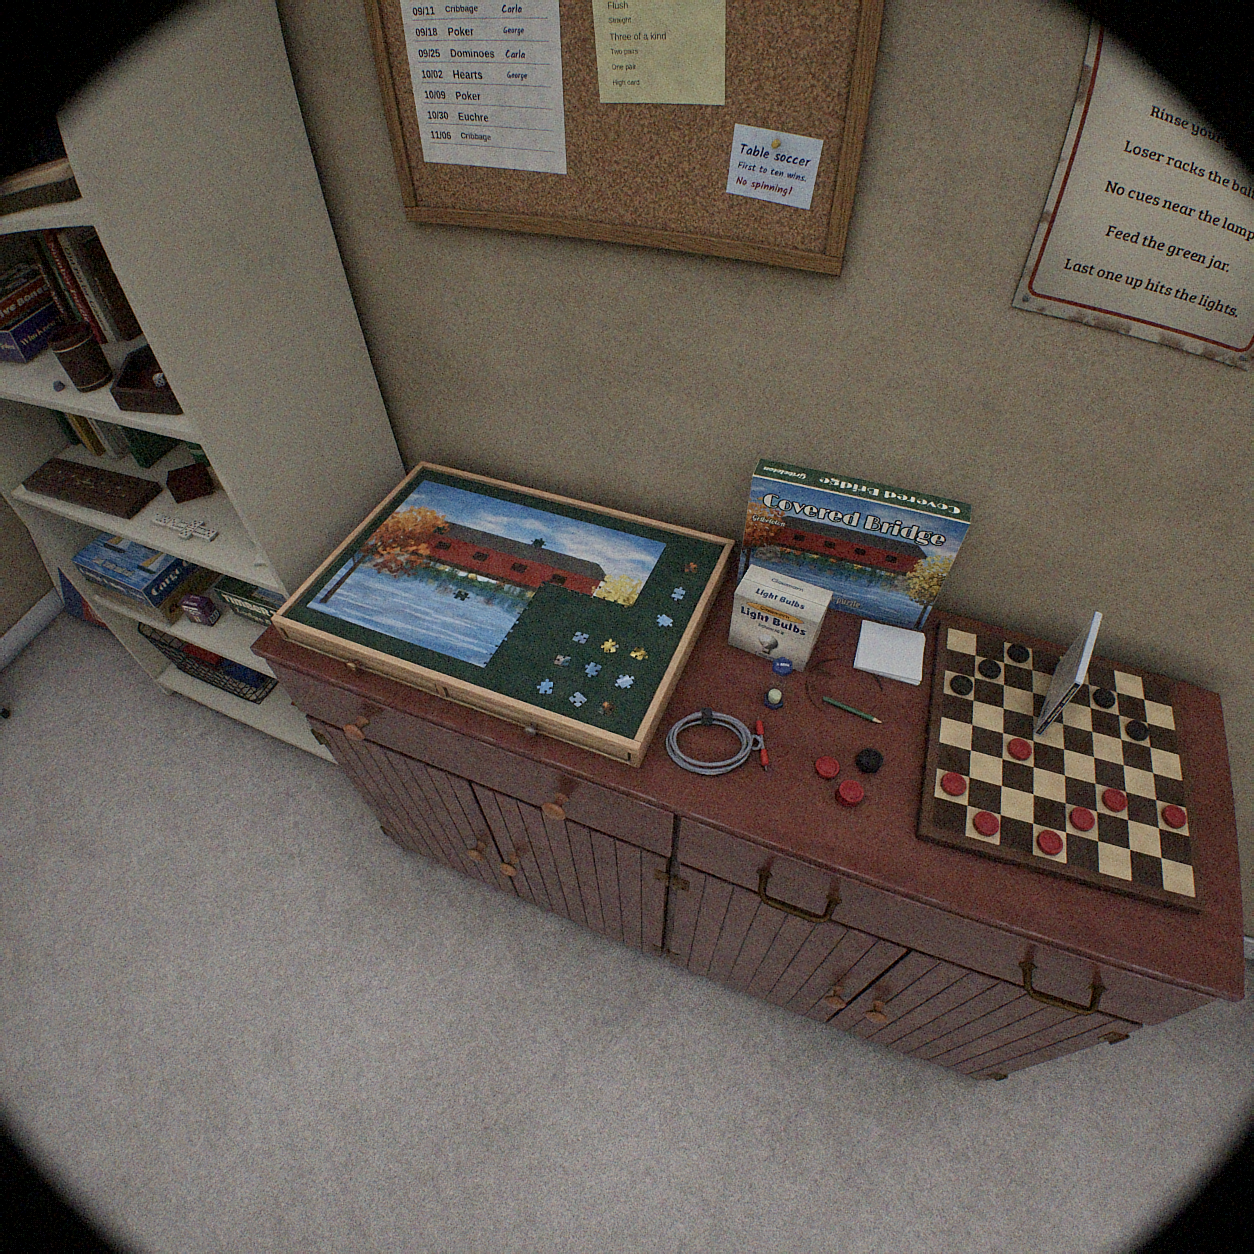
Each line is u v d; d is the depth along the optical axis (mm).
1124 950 744
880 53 604
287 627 1034
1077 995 832
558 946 1556
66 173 694
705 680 1007
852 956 1015
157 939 1559
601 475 1181
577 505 1190
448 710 984
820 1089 1354
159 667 1959
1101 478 836
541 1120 1331
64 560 1586
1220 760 895
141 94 639
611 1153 1291
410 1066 1396
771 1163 1271
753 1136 1304
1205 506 798
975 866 820
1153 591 917
